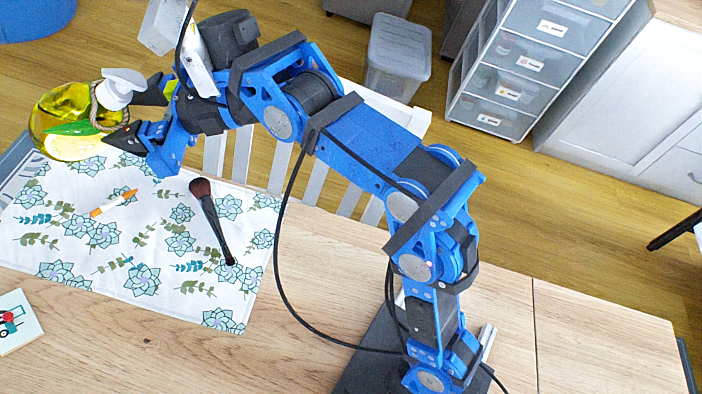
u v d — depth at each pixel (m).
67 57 1.940
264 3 2.489
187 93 0.531
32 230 0.732
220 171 1.070
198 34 0.476
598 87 1.972
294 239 0.839
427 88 2.414
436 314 0.522
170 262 0.757
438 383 0.578
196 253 0.777
